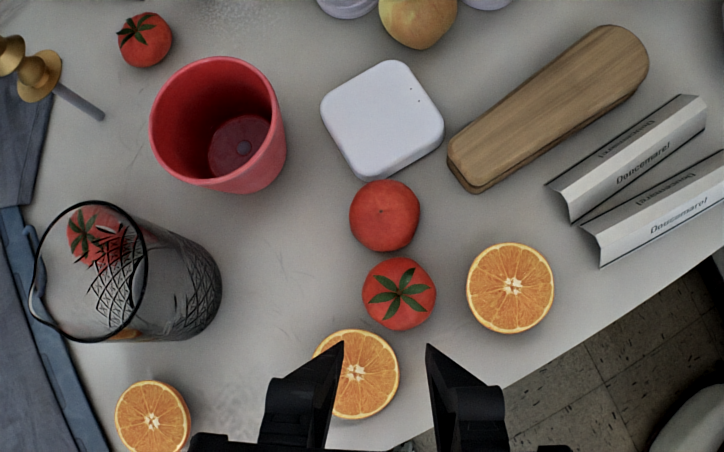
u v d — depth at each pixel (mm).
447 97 509
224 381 494
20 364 512
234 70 453
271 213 514
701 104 443
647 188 467
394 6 465
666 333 1248
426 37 476
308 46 537
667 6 494
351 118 495
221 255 514
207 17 561
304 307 495
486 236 483
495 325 438
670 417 1149
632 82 445
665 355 1239
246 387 490
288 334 493
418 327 479
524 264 444
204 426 489
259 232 512
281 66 538
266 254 508
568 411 1255
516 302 440
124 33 523
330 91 503
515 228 481
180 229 524
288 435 214
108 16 583
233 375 494
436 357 276
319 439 254
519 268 444
